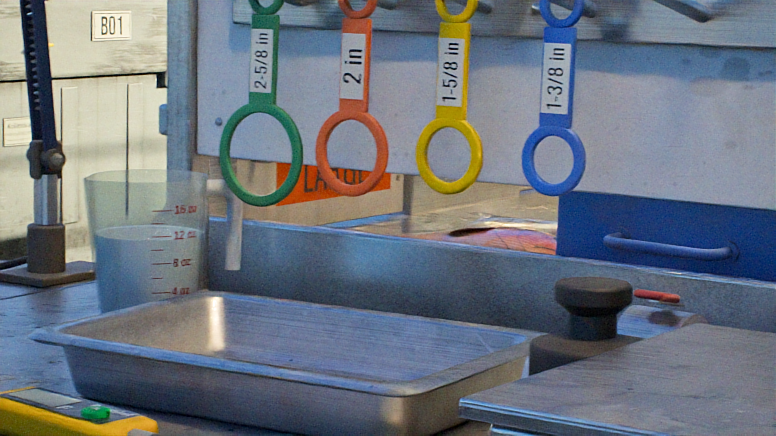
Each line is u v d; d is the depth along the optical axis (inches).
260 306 55.50
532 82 58.03
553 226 77.14
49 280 67.08
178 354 47.81
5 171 229.92
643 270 61.23
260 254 70.06
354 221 82.62
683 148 55.39
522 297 63.87
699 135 55.06
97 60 239.06
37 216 67.97
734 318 59.56
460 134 59.68
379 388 44.77
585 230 66.02
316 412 46.56
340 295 68.17
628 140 56.37
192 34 65.19
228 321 55.97
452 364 52.21
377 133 58.66
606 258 65.66
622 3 55.67
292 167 60.60
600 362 43.02
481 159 56.67
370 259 67.27
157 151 250.61
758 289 59.01
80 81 238.28
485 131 59.15
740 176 54.46
